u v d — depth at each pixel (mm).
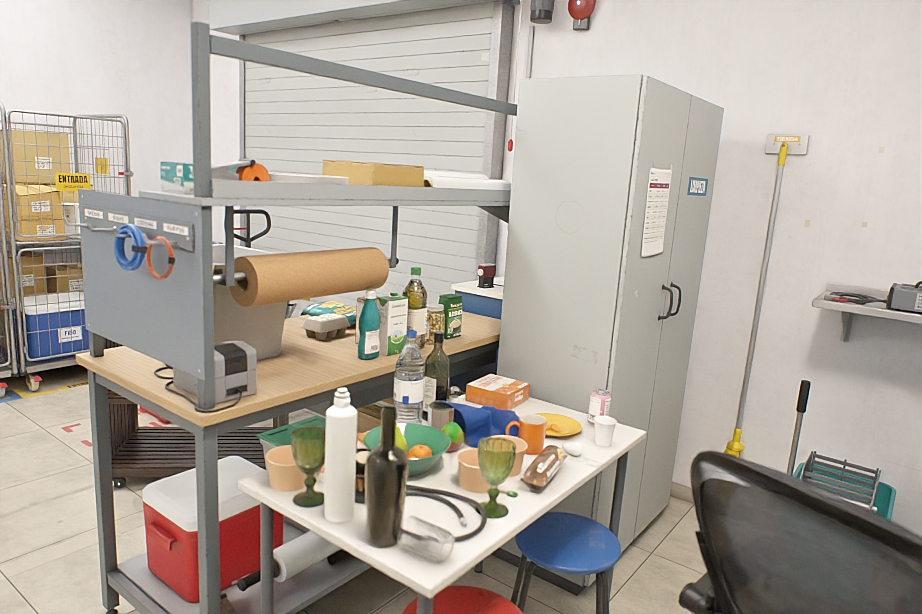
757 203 2801
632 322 2237
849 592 1066
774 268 2792
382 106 3918
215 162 5241
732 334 2935
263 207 4758
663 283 2421
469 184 2325
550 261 2270
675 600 2392
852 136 2555
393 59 3819
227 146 5113
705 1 2825
